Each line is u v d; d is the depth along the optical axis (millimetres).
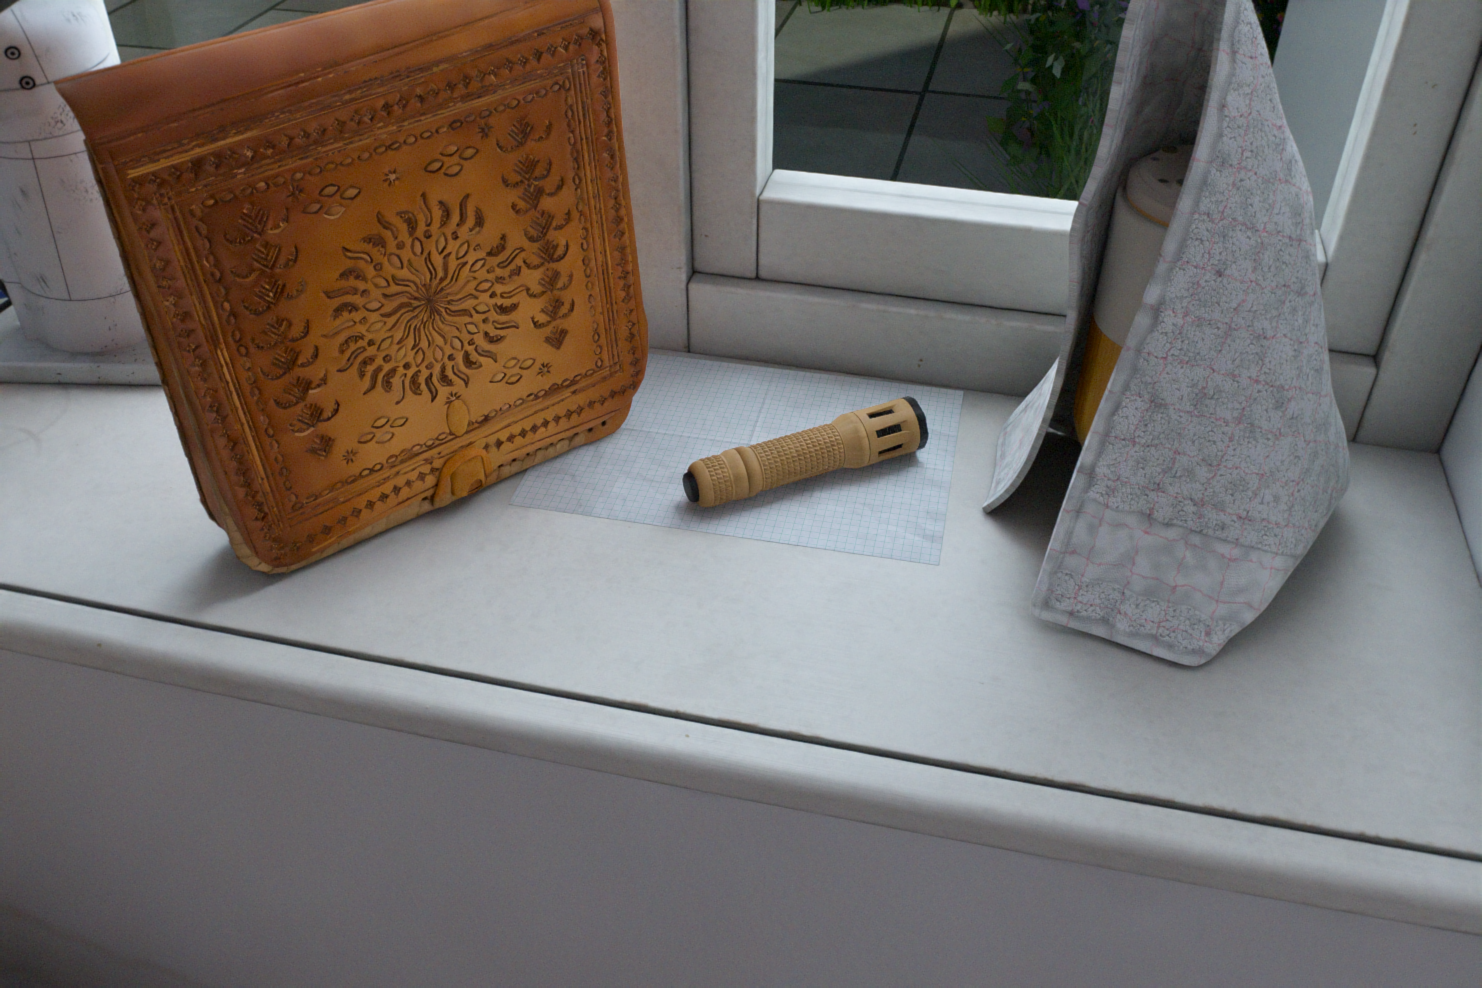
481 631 623
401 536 679
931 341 781
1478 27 614
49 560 662
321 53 535
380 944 788
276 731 672
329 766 680
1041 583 622
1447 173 651
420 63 559
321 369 603
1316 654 613
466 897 729
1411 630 626
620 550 672
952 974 663
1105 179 570
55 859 826
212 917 821
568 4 595
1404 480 723
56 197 732
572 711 583
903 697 590
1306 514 610
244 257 551
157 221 519
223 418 583
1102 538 613
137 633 620
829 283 789
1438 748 566
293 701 603
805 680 599
